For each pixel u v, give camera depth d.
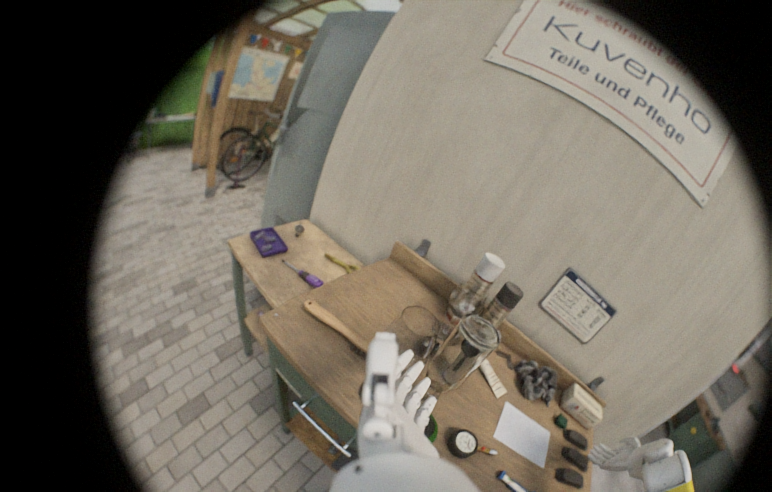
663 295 0.515
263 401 0.983
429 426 0.403
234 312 1.219
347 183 0.872
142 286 0.830
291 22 1.356
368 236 0.928
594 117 0.426
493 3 0.333
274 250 0.733
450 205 0.738
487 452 0.450
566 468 0.501
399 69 0.579
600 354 0.688
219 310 1.158
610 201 0.512
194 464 0.545
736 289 0.347
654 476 0.238
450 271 0.832
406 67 0.567
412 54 0.533
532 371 0.705
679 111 0.270
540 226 0.641
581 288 0.646
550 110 0.476
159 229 1.159
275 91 2.200
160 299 0.896
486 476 0.418
